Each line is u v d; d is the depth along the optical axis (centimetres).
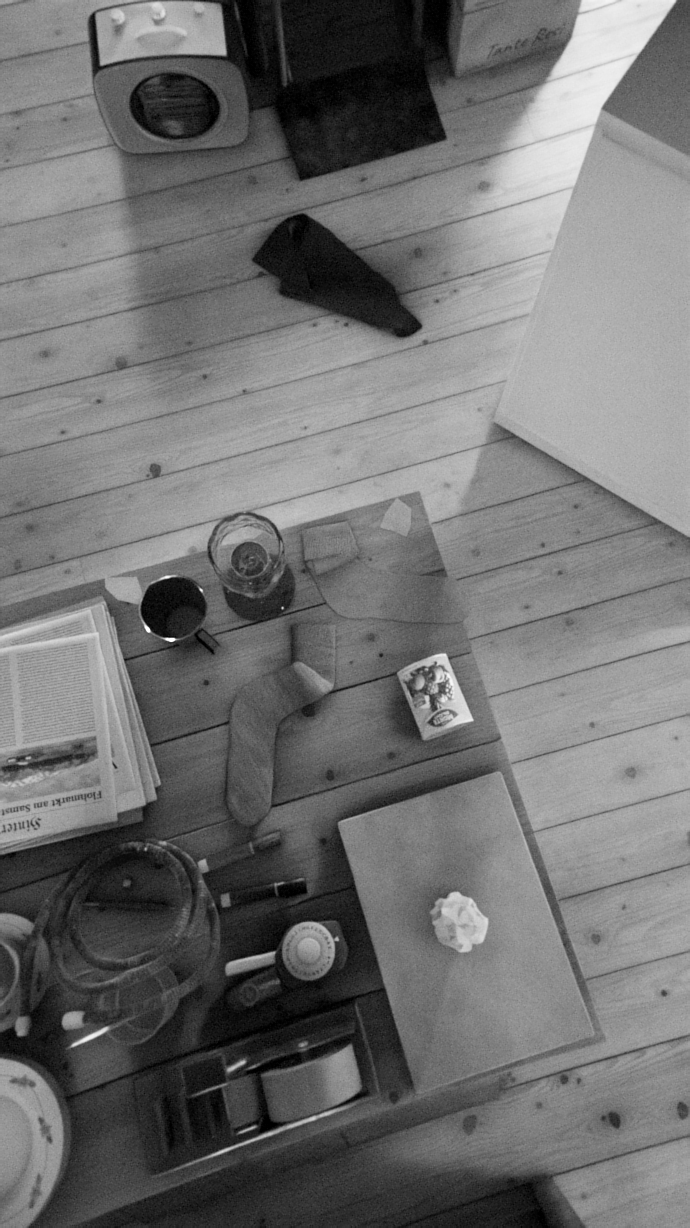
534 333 197.7
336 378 243.0
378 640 149.5
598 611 228.1
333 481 236.6
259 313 247.4
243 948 139.3
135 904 140.1
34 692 145.4
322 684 144.9
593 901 213.0
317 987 138.0
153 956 133.8
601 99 260.0
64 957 139.4
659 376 185.8
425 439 238.9
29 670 146.1
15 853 142.8
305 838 142.6
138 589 151.8
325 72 263.1
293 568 152.4
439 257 250.4
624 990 209.0
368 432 239.5
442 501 235.0
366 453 238.2
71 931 136.7
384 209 253.8
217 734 146.4
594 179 154.2
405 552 152.8
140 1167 133.4
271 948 139.2
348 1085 123.6
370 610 150.4
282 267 249.3
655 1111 203.9
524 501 234.8
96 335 246.3
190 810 143.8
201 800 144.1
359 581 151.5
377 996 137.6
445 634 149.6
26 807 141.4
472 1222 199.8
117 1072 136.0
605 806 217.6
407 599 150.8
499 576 230.3
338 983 138.1
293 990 137.9
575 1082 205.1
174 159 257.7
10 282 250.1
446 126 259.0
